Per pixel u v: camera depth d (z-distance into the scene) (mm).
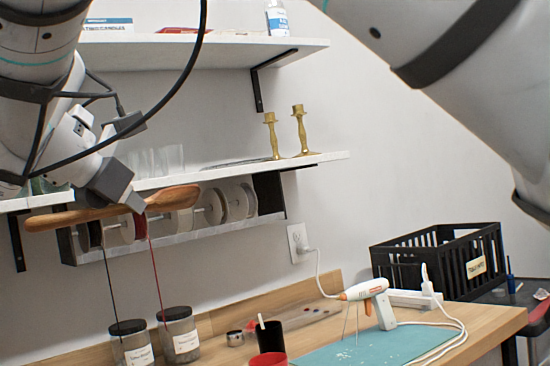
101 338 1141
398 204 1778
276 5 1536
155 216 1141
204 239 1324
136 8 1265
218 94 1388
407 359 934
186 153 1316
